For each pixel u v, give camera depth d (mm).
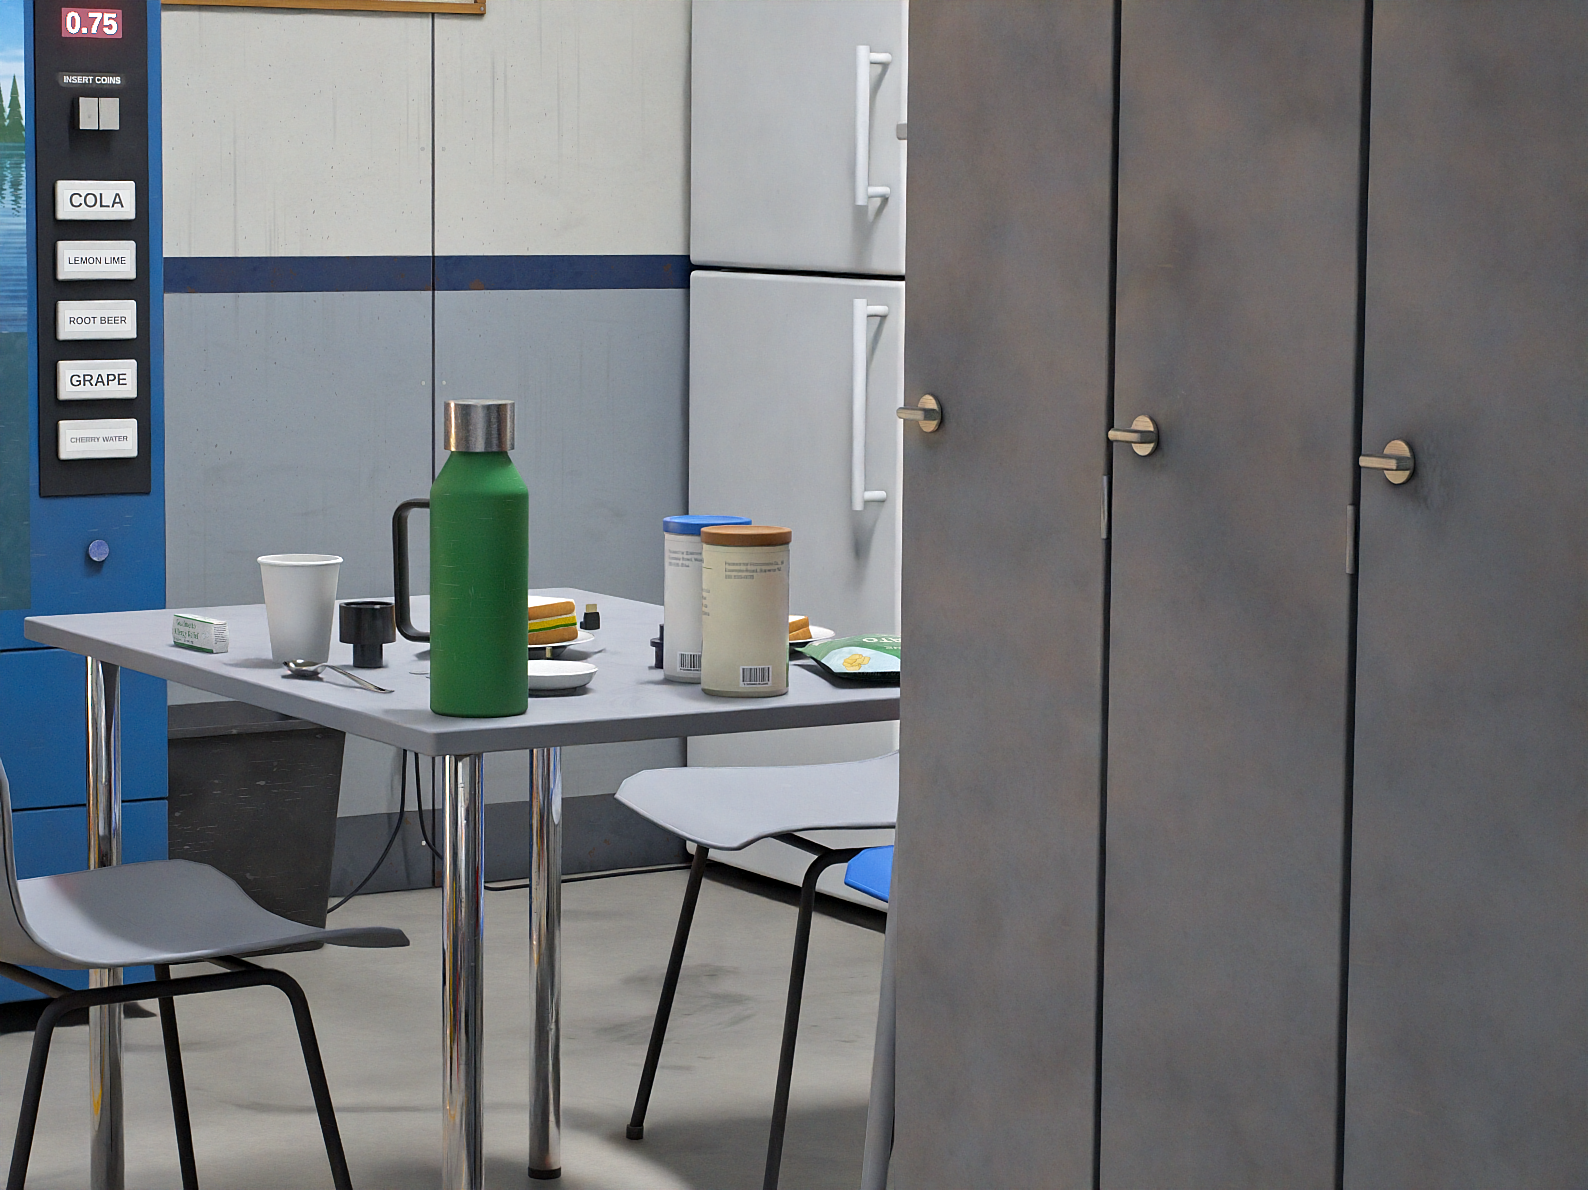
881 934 6468
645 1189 4841
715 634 3904
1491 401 2715
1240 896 2983
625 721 3763
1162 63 3013
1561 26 2638
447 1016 3767
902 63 6269
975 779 3278
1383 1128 2852
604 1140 5082
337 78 6596
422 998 5939
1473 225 2723
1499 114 2695
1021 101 3174
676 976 5056
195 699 6572
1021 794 3222
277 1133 5104
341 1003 5898
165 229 6461
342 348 6650
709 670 3914
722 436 6802
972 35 3228
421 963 6199
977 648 3266
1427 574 2781
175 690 6551
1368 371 2824
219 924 4159
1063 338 3140
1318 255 2865
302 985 6025
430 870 6837
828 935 6455
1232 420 2961
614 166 6892
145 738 5711
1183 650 3028
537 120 6803
